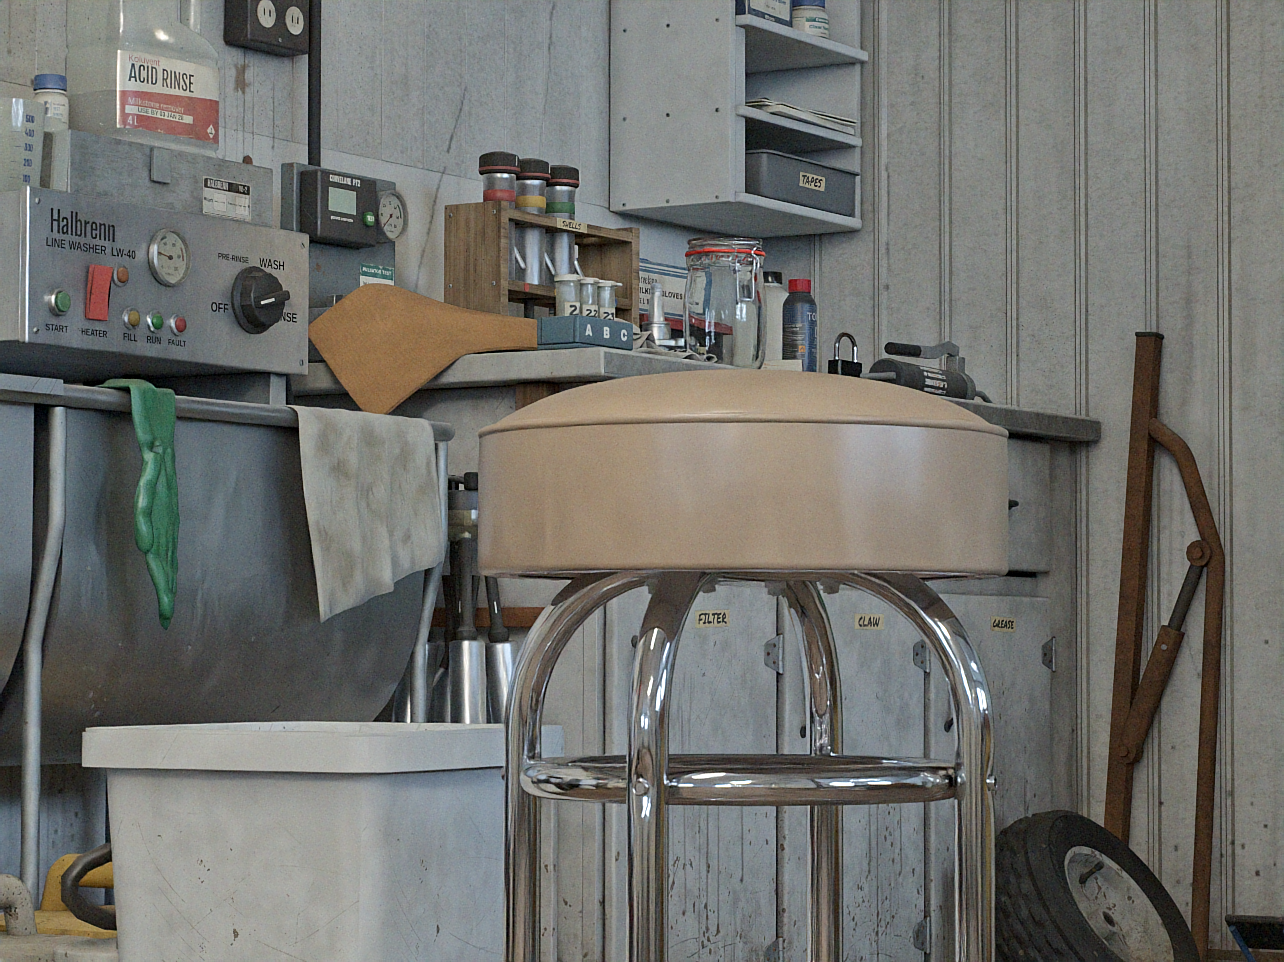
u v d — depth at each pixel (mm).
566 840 4101
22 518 3333
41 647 3368
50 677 3404
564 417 2140
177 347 3806
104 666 3467
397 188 4777
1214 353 5152
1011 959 4698
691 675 4237
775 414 2094
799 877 4457
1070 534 5245
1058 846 4789
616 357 4049
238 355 3898
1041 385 5307
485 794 2690
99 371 3988
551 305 4716
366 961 2546
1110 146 5261
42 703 3420
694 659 4244
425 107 4837
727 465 2093
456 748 2615
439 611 4182
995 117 5371
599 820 4086
